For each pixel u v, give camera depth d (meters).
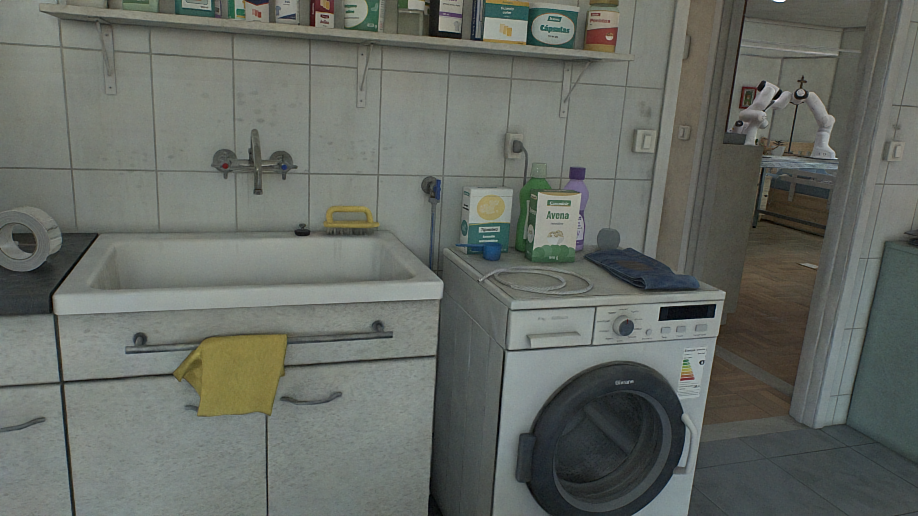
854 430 2.898
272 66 1.854
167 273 1.805
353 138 1.973
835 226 2.740
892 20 2.499
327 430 1.589
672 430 1.758
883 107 2.557
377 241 1.951
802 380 2.932
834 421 2.934
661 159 2.306
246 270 1.869
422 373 1.630
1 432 1.328
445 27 1.854
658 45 2.208
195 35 1.775
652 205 2.342
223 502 1.553
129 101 1.766
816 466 2.584
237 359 1.394
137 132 1.790
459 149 2.083
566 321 1.612
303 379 1.538
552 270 1.833
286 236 1.910
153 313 1.398
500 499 1.690
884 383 2.772
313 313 1.506
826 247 2.798
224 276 1.853
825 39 8.096
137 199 1.831
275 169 1.855
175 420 1.469
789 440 2.775
